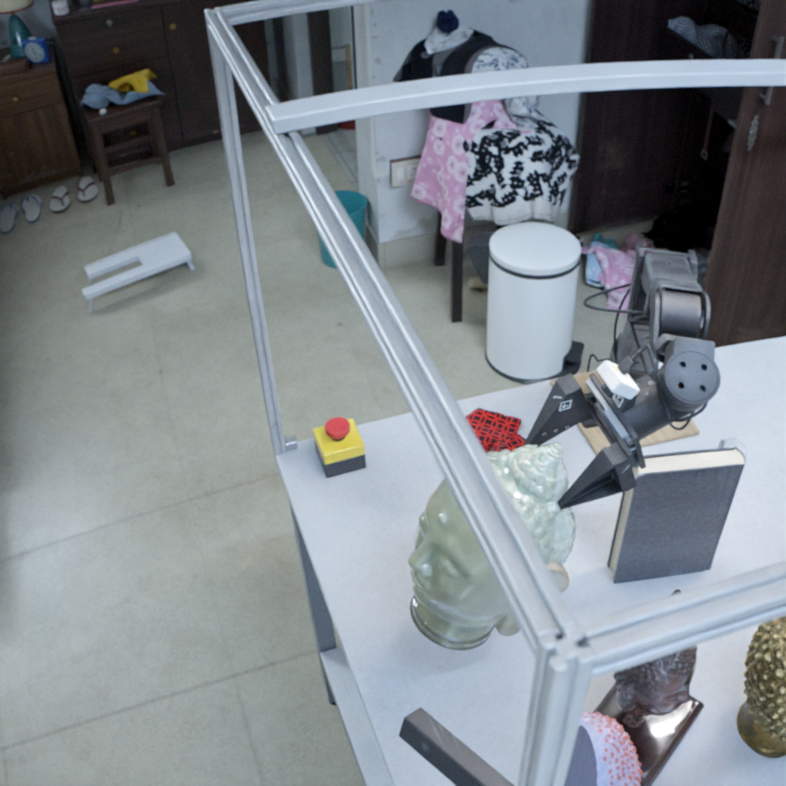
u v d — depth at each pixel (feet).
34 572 7.919
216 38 2.868
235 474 8.515
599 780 3.149
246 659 7.479
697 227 10.182
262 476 8.501
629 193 10.187
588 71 2.472
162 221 10.963
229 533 8.147
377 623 4.527
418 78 8.061
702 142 9.860
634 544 4.431
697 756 4.192
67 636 7.569
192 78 11.117
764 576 1.501
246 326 9.683
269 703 7.277
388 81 8.213
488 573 3.534
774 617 1.529
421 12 7.641
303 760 7.033
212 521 8.218
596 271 9.969
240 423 8.871
